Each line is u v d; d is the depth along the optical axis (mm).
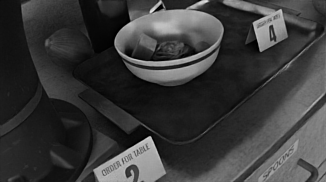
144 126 416
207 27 530
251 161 379
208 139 416
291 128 414
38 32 688
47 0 672
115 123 428
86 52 564
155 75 455
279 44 557
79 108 501
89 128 426
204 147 407
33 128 352
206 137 419
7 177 345
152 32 562
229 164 381
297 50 536
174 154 405
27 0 655
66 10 709
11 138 332
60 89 548
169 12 554
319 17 623
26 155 349
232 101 460
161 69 443
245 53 549
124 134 444
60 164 380
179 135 423
